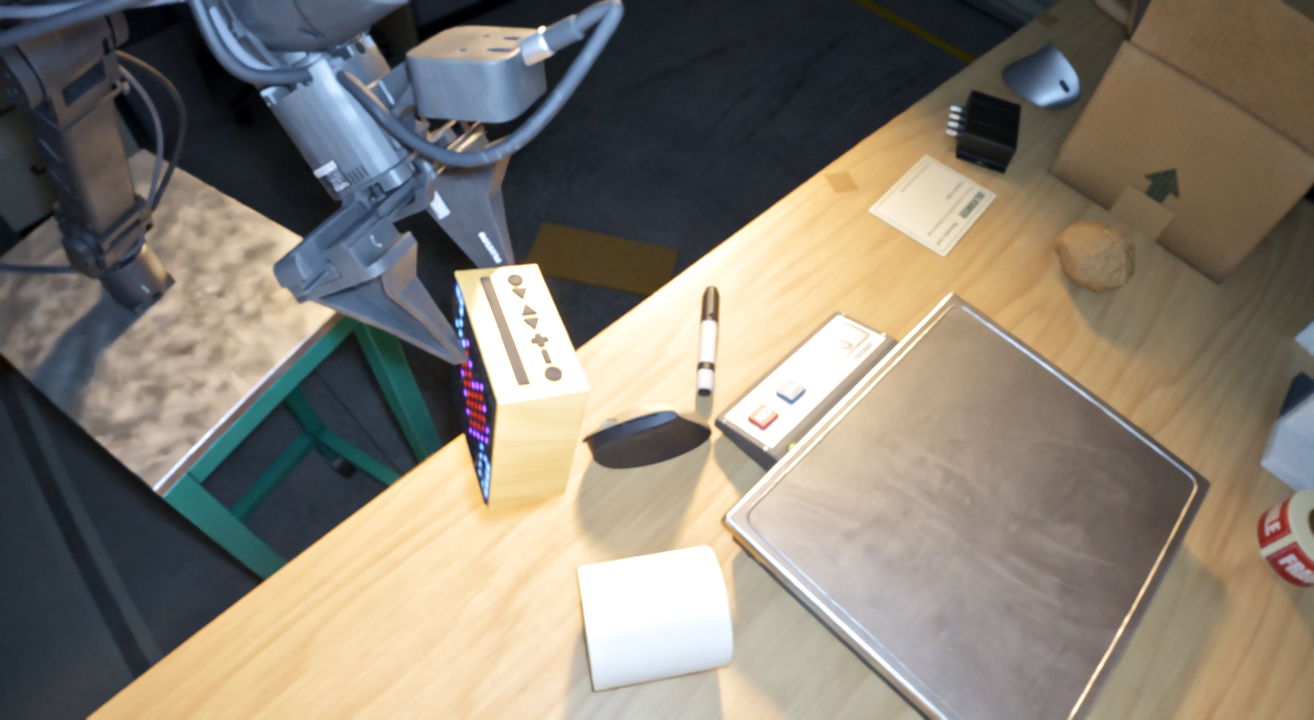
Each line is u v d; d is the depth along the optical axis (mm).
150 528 1463
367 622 549
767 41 2636
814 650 561
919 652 508
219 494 1521
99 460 1539
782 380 669
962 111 941
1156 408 714
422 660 537
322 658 531
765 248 801
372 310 346
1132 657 569
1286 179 698
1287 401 718
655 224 2064
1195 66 705
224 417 642
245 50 273
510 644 549
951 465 596
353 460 1371
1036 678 501
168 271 733
